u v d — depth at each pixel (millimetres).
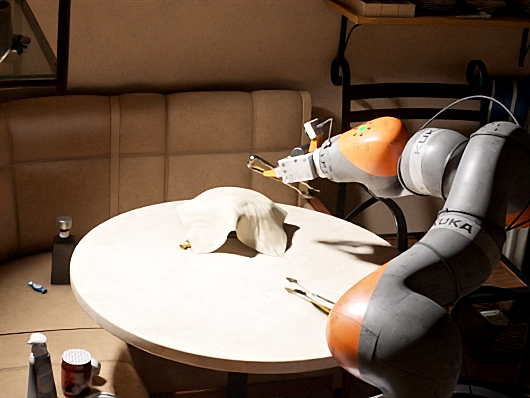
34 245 3107
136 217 2674
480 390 2139
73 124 3064
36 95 3114
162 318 2228
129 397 2459
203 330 2199
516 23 3258
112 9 3090
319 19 3313
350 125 3490
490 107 3561
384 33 3403
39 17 3028
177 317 2238
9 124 2972
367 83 3452
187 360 2128
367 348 1787
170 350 2133
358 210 3382
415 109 3378
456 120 3614
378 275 1872
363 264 2543
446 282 1887
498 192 1930
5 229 3025
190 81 3255
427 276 1871
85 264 2418
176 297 2317
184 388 3021
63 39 1012
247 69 3300
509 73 3612
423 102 3546
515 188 1974
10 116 2973
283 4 3256
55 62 1059
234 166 3269
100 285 2334
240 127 3239
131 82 3196
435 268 1871
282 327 2239
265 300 2340
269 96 3262
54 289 2889
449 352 1773
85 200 3140
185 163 3215
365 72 3434
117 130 3121
